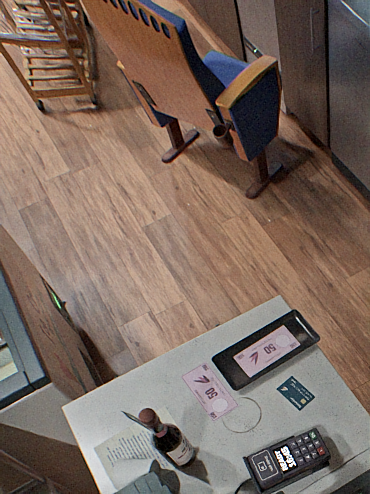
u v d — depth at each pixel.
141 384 1.230
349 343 2.352
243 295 2.468
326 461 1.130
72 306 2.452
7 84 3.148
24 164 2.879
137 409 1.203
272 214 2.682
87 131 2.992
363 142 2.410
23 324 1.385
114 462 1.149
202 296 2.467
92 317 2.424
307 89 2.567
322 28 2.167
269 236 2.620
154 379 1.236
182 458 1.088
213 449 1.160
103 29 2.080
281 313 1.312
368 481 1.070
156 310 2.436
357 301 2.449
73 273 2.536
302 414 1.194
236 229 2.641
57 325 1.882
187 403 1.208
